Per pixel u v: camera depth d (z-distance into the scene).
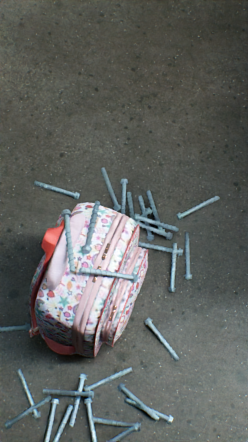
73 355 1.754
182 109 1.960
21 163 1.901
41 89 1.967
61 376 1.738
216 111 1.961
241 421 1.718
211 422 1.715
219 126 1.947
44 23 2.029
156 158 1.915
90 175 1.896
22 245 1.834
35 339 1.763
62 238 1.366
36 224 1.851
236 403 1.730
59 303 1.399
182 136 1.936
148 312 1.790
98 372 1.743
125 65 1.996
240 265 1.833
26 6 2.043
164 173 1.903
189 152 1.922
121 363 1.751
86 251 1.387
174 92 1.975
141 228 1.855
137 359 1.755
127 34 2.025
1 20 2.028
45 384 1.732
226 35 2.032
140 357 1.757
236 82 1.989
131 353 1.759
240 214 1.874
